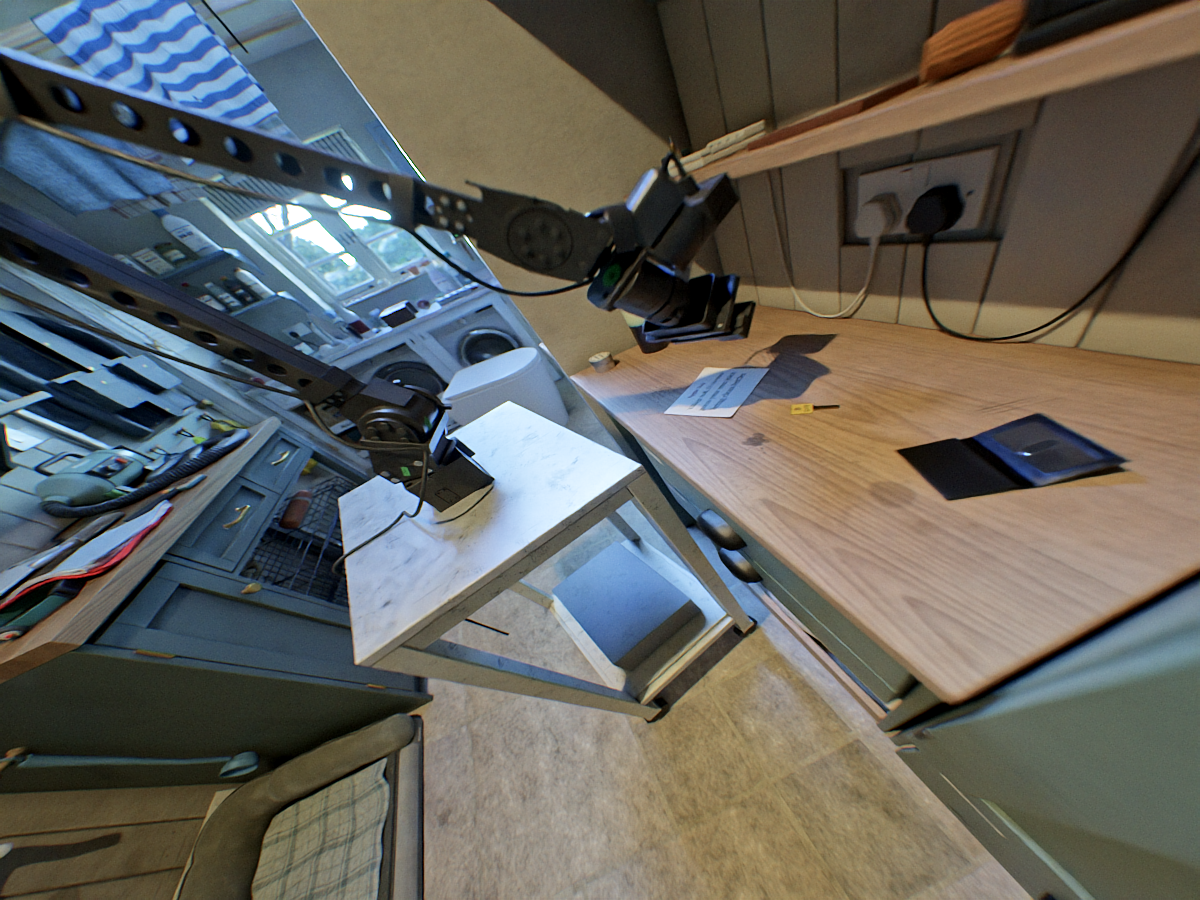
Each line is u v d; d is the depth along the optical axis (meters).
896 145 0.400
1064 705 0.131
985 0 0.291
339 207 2.454
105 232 2.061
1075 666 0.145
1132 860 0.190
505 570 0.401
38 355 1.462
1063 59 0.197
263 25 1.324
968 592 0.258
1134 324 0.346
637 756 0.880
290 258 2.525
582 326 0.781
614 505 0.447
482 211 0.281
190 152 0.243
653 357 0.752
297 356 0.375
